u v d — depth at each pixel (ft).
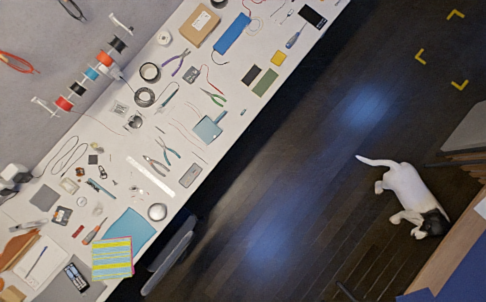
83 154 5.166
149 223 5.041
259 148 7.627
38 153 4.987
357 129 7.684
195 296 7.250
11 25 3.208
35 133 4.597
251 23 5.422
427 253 7.371
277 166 7.579
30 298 4.926
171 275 7.299
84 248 5.005
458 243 4.965
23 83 3.799
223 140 5.198
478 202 5.035
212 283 7.281
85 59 4.400
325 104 7.751
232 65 5.340
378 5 8.031
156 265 5.849
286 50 5.371
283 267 7.323
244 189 7.516
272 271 7.313
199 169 5.133
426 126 7.695
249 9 5.430
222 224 7.424
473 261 4.924
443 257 4.942
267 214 7.452
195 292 7.259
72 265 4.909
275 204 7.479
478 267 4.915
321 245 7.380
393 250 7.375
